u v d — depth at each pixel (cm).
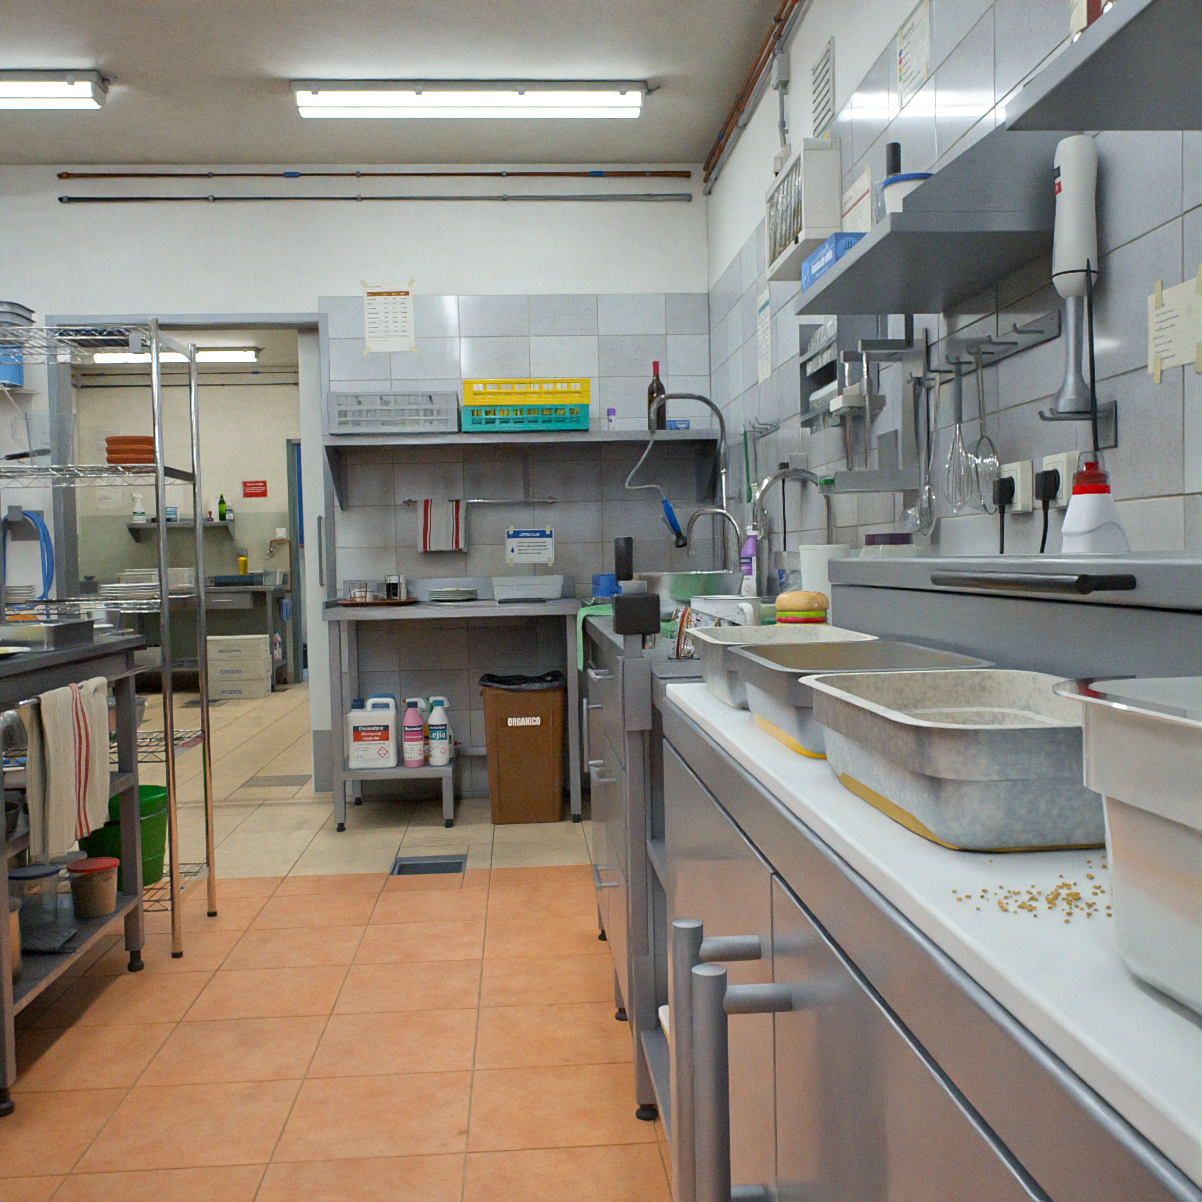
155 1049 261.0
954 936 46.9
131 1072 249.4
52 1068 252.3
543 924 343.5
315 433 533.1
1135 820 38.4
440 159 510.5
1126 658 71.9
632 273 523.4
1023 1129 39.8
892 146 253.9
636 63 415.6
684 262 524.7
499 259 519.4
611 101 430.8
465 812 498.0
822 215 312.0
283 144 487.8
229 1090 239.8
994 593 90.9
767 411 410.4
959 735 56.7
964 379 230.6
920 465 244.5
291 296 514.3
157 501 316.8
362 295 516.2
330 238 514.5
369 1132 220.8
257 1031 269.7
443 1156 211.3
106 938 339.9
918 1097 50.5
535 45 399.1
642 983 221.8
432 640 523.6
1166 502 160.1
